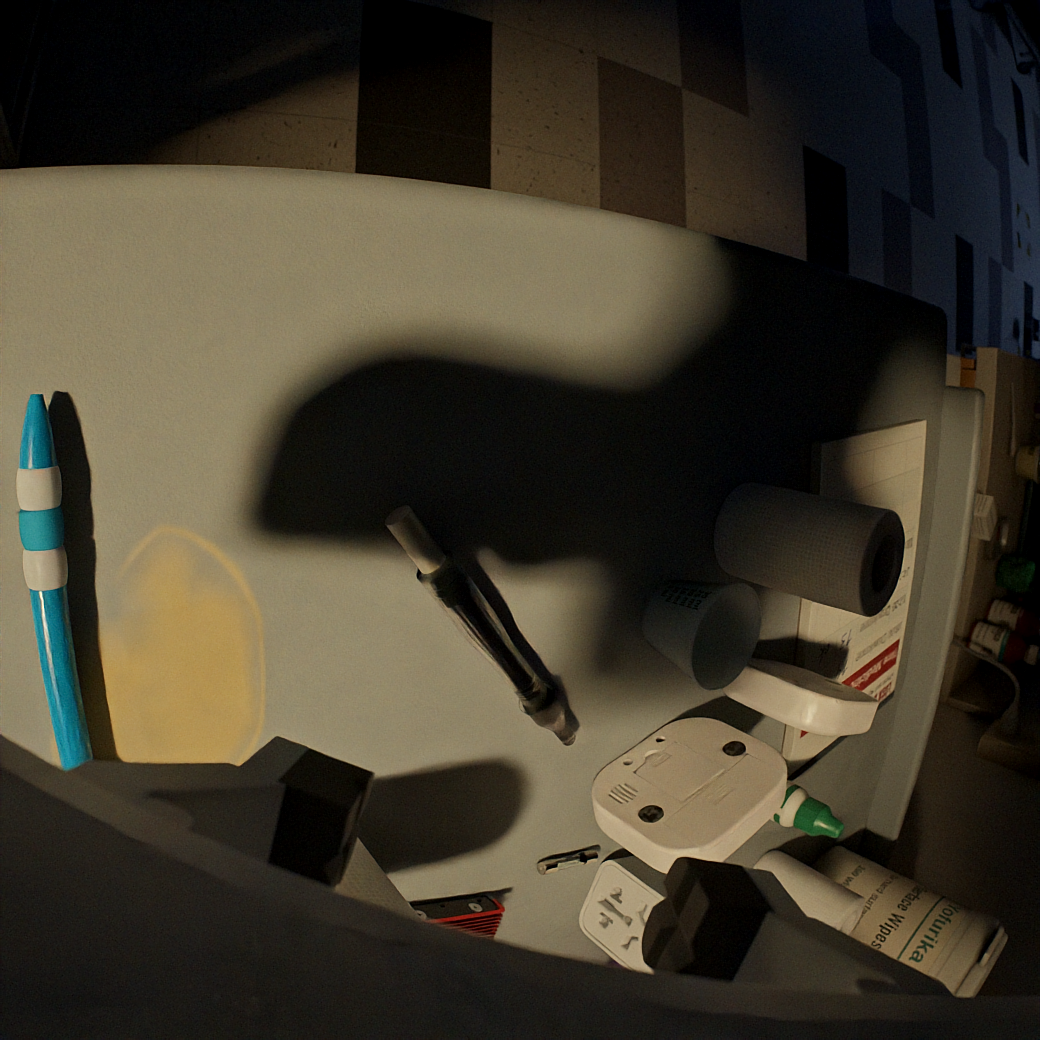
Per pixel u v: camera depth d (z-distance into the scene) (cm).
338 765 8.5
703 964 7.3
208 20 92.4
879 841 50.7
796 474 32.7
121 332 15.1
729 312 27.6
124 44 85.7
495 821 25.6
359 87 111.9
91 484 15.4
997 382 90.2
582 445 24.3
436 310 20.1
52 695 14.6
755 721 35.3
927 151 246.9
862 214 217.3
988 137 297.2
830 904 35.1
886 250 231.5
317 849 7.3
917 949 36.0
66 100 83.2
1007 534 102.1
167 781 6.0
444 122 123.4
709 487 28.8
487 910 25.0
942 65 252.0
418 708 22.5
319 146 110.8
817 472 32.9
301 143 108.8
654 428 26.2
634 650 28.1
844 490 34.5
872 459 36.0
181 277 15.7
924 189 247.9
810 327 31.4
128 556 16.3
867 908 40.5
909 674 48.1
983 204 296.9
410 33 114.2
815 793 42.9
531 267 21.7
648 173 155.7
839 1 193.6
